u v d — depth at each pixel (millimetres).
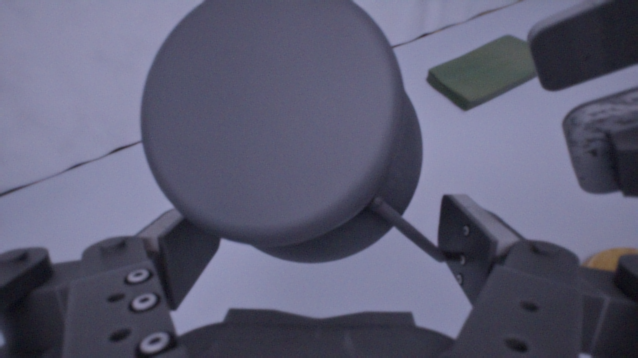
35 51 432
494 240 76
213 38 62
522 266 63
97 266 65
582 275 68
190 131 61
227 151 60
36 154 526
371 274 418
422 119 566
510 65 595
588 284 65
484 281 80
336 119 57
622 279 62
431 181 491
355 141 56
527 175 482
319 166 57
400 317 53
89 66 471
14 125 481
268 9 61
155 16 464
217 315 404
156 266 80
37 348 68
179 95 62
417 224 452
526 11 732
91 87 493
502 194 468
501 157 505
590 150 66
